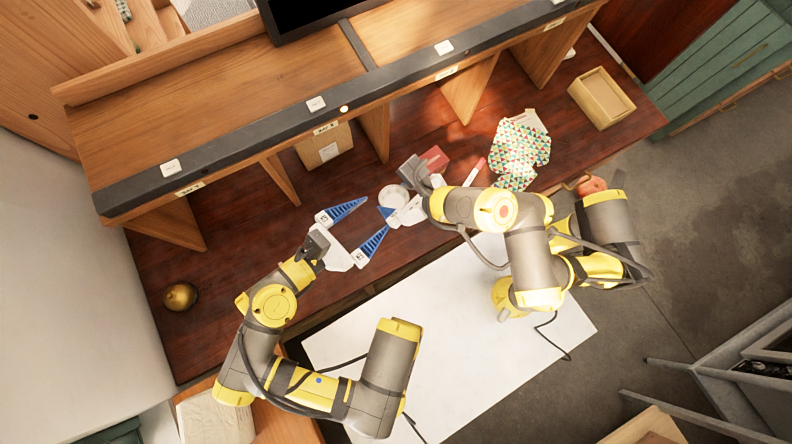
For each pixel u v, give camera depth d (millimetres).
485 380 856
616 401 1660
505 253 947
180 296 827
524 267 443
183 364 829
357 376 855
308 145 861
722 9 783
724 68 1528
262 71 682
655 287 1815
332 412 438
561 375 1689
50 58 631
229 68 683
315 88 673
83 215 805
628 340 1739
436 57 660
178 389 820
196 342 843
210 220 930
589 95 992
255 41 702
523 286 442
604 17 1065
